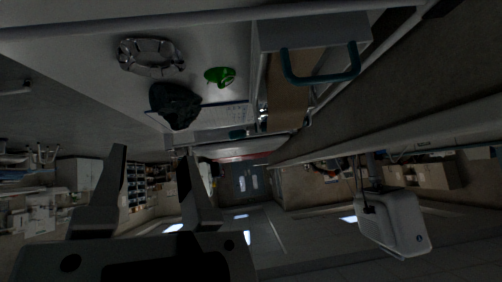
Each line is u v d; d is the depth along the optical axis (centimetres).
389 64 37.7
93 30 15.9
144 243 10.0
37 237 420.3
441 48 28.0
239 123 70.1
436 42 28.6
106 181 11.6
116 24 15.9
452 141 206.6
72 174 481.8
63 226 481.2
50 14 19.7
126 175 672.9
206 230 13.4
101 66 28.8
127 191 666.4
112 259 8.8
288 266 307.2
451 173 468.6
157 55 28.2
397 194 80.4
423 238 77.2
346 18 22.1
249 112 59.1
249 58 32.2
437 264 277.3
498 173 395.4
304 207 680.9
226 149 95.5
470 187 448.5
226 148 93.7
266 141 92.9
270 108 37.6
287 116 40.0
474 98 25.0
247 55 31.3
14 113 230.3
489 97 21.1
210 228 13.4
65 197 482.7
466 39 25.0
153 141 474.1
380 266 293.2
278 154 170.2
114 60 27.9
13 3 18.1
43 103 217.1
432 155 241.8
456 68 26.5
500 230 332.9
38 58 25.3
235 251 12.4
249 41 28.1
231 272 11.4
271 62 29.6
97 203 10.5
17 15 19.3
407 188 626.2
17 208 391.3
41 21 20.3
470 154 205.5
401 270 275.8
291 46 21.2
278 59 29.0
